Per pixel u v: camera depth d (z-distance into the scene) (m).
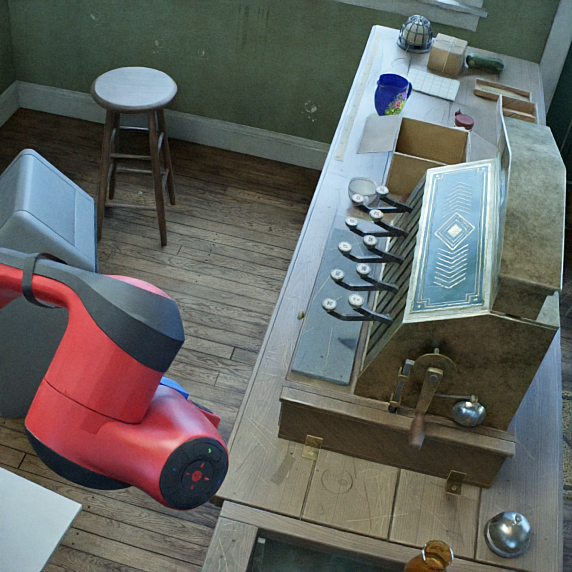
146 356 0.640
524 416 1.560
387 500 1.384
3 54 3.576
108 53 3.556
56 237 2.031
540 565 1.311
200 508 2.344
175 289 3.024
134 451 0.634
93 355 0.630
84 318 0.641
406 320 1.244
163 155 3.181
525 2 2.948
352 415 1.353
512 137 1.341
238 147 3.737
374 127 2.097
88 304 0.641
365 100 2.424
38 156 2.178
